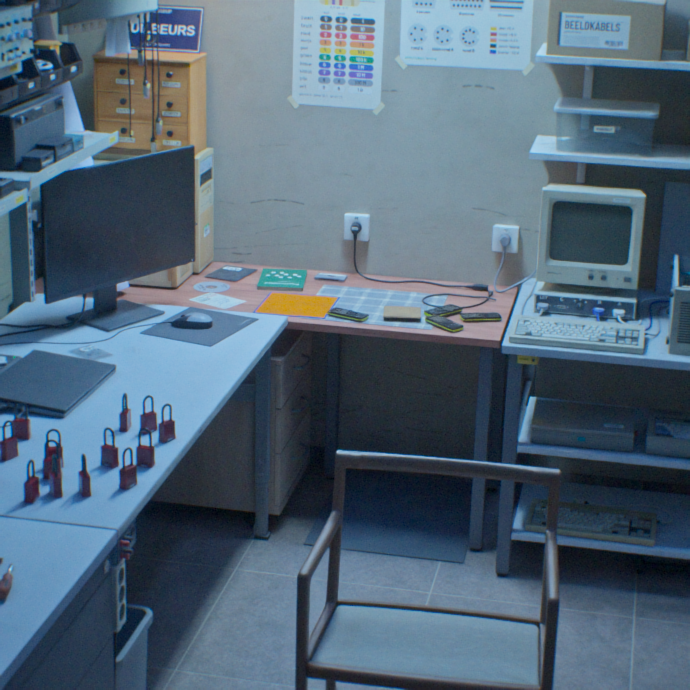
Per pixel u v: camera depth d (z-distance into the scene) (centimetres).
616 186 488.2
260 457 472.0
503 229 496.2
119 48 458.4
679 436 441.0
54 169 399.6
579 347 434.4
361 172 503.7
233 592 447.4
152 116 487.7
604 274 460.4
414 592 450.6
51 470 342.6
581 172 487.6
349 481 524.1
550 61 452.4
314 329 462.4
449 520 496.9
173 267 465.8
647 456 442.0
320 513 499.2
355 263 508.1
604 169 487.3
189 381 405.7
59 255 426.7
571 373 510.4
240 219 517.2
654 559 464.4
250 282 500.8
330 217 510.6
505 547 457.8
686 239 484.2
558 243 461.6
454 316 472.2
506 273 504.3
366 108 496.7
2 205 369.1
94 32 507.4
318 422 534.5
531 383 504.0
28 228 460.7
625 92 478.6
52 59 422.7
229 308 473.5
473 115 490.4
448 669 323.9
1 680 265.2
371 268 513.2
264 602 442.2
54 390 388.4
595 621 437.1
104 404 388.1
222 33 498.7
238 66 501.1
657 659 418.0
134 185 444.6
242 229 518.2
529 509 472.1
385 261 511.5
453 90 489.3
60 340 434.5
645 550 448.5
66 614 297.6
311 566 321.1
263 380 463.8
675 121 478.3
